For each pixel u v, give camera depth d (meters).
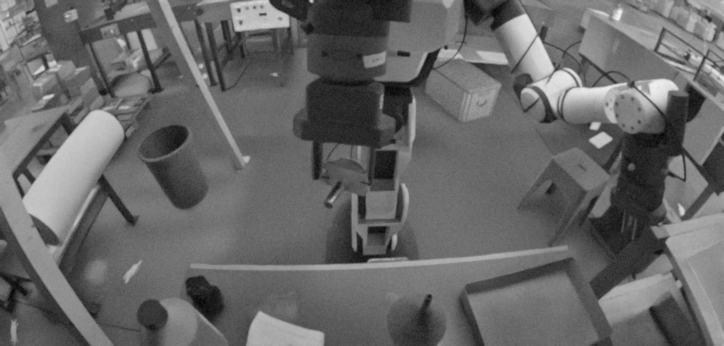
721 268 0.354
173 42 1.164
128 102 2.639
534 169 2.151
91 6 2.609
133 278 1.495
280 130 2.467
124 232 1.719
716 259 0.371
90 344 0.608
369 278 0.604
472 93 2.349
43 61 2.786
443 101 2.697
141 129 2.542
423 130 2.469
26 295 1.285
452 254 1.656
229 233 1.749
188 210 1.867
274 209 1.885
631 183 0.406
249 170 2.133
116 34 2.437
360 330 0.528
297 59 3.485
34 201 0.771
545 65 0.577
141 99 2.716
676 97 0.284
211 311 0.524
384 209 1.052
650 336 0.550
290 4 0.587
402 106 0.862
